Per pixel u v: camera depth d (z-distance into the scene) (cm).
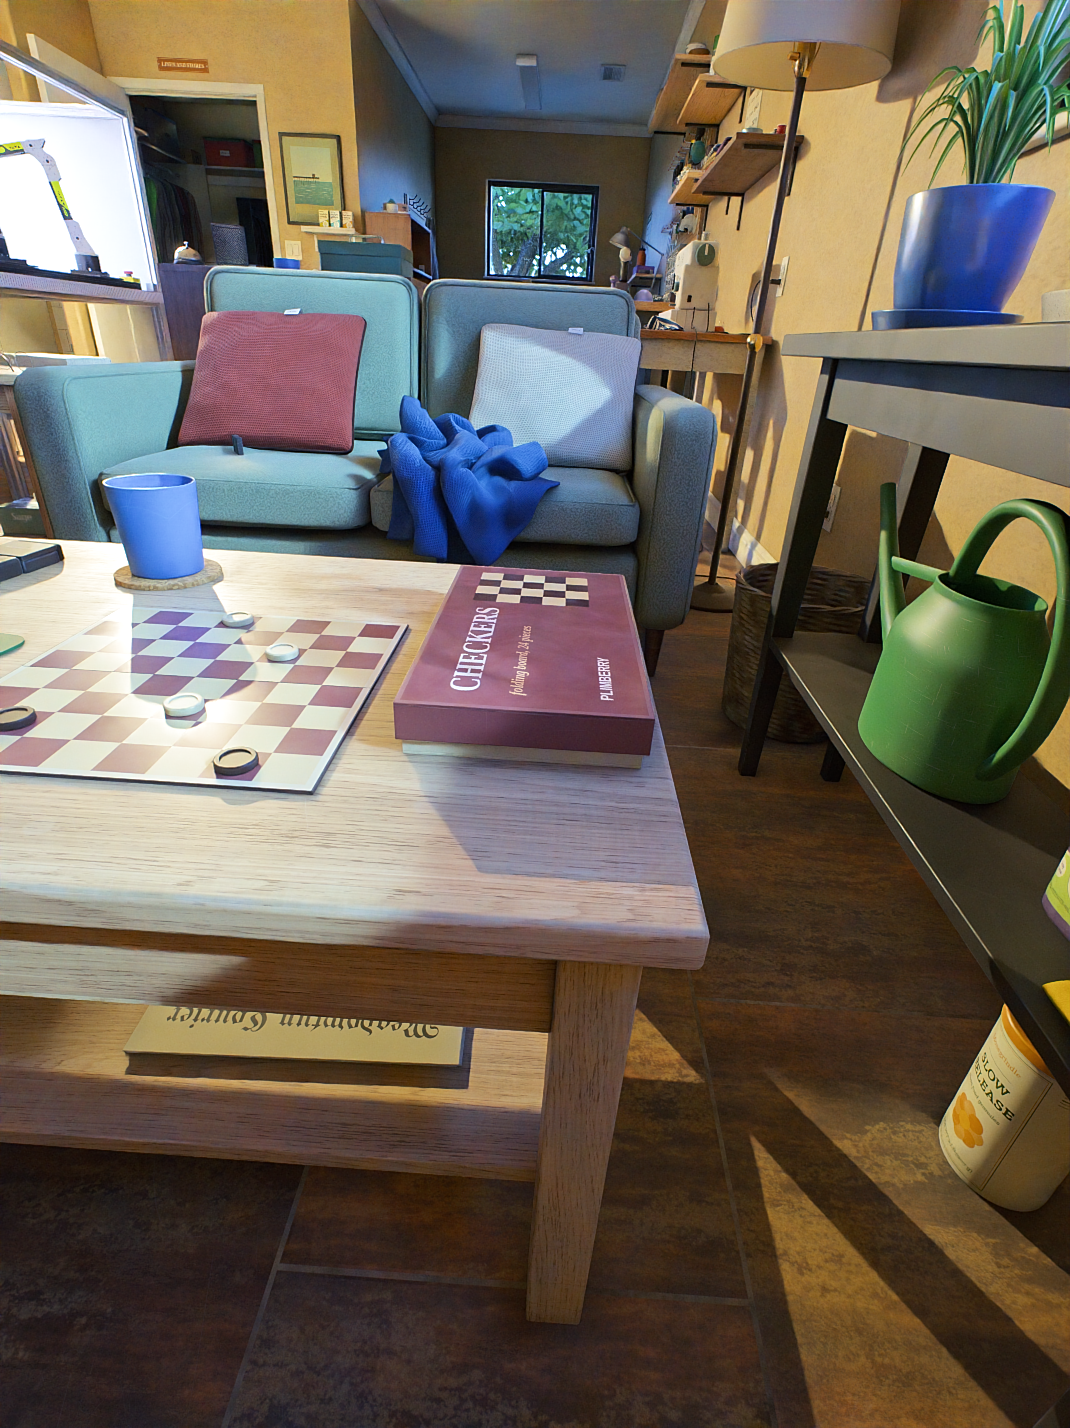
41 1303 54.0
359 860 33.8
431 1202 61.7
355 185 477.5
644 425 146.9
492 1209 61.4
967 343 53.3
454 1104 54.7
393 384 181.1
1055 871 63.6
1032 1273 59.1
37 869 32.2
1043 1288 58.2
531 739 41.4
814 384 195.7
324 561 77.4
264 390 160.3
